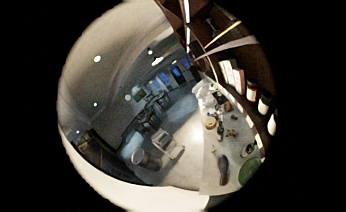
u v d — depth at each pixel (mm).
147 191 298
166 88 7320
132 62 1390
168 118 3184
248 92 148
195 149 1280
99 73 1046
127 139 3410
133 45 1068
